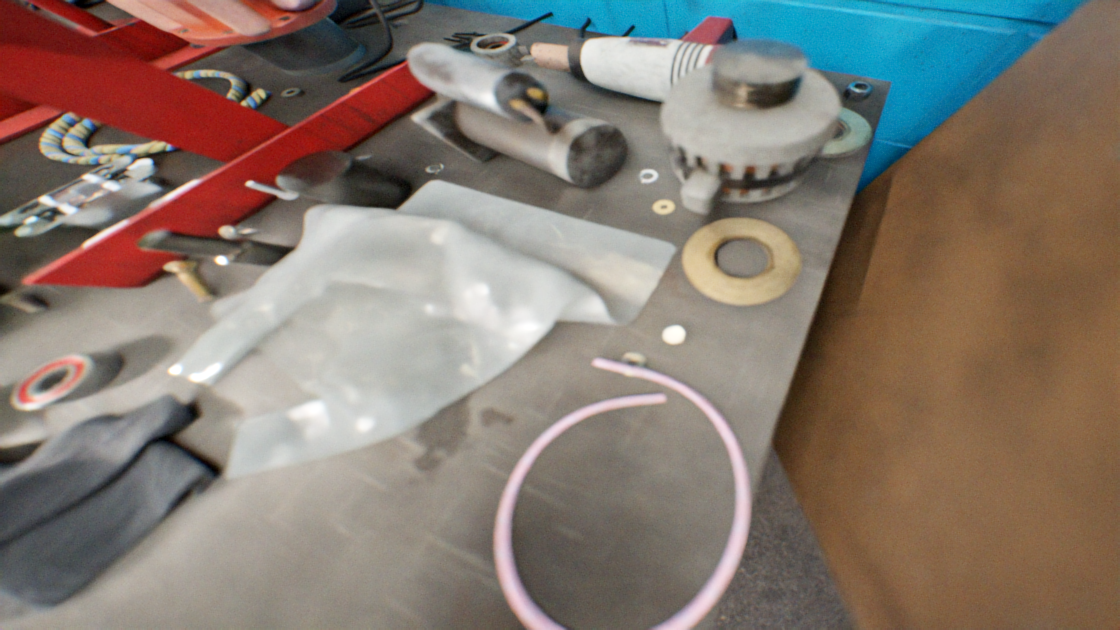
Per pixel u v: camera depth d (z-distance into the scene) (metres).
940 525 0.109
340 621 0.163
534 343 0.235
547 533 0.179
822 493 0.181
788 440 0.259
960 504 0.106
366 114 0.345
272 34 0.357
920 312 0.175
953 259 0.170
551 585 0.168
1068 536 0.078
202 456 0.202
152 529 0.184
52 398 0.211
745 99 0.186
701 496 0.186
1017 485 0.093
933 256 0.189
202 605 0.167
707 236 0.271
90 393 0.222
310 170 0.258
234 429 0.210
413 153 0.345
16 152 0.360
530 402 0.214
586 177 0.283
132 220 0.247
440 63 0.221
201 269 0.275
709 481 0.190
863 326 0.231
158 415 0.208
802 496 0.199
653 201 0.303
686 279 0.259
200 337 0.243
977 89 0.392
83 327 0.249
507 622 0.162
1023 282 0.123
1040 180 0.140
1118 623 0.065
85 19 0.467
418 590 0.169
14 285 0.270
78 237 0.296
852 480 0.162
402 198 0.307
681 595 0.165
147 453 0.198
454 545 0.178
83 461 0.194
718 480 0.190
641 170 0.324
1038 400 0.098
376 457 0.200
